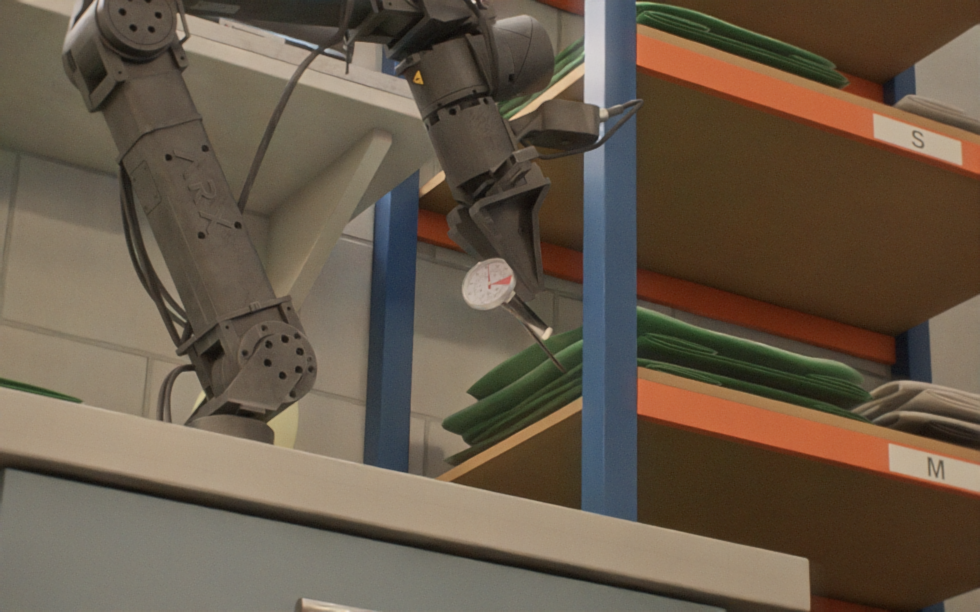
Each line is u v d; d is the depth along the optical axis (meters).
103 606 1.405
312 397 2.400
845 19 2.813
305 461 1.495
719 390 2.088
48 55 2.146
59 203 2.325
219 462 1.463
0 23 2.095
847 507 2.350
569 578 1.584
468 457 2.369
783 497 2.326
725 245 2.598
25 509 1.400
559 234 2.582
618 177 2.107
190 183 1.658
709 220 2.540
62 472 1.425
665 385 2.056
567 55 2.388
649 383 2.047
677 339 2.148
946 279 2.668
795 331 2.747
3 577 1.379
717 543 1.643
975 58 3.090
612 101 2.133
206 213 1.655
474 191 1.812
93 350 2.291
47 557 1.397
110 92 1.672
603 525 1.598
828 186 2.459
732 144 2.377
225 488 1.459
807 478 2.273
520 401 2.311
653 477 2.280
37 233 2.302
